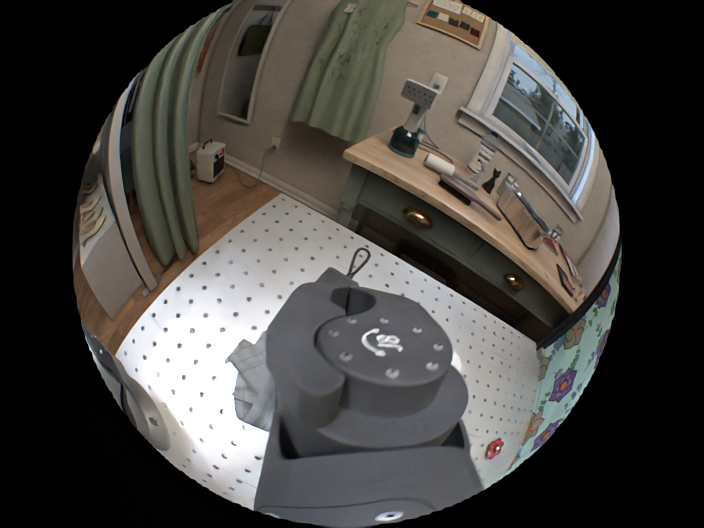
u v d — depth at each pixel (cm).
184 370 17.1
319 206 162.1
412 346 6.8
